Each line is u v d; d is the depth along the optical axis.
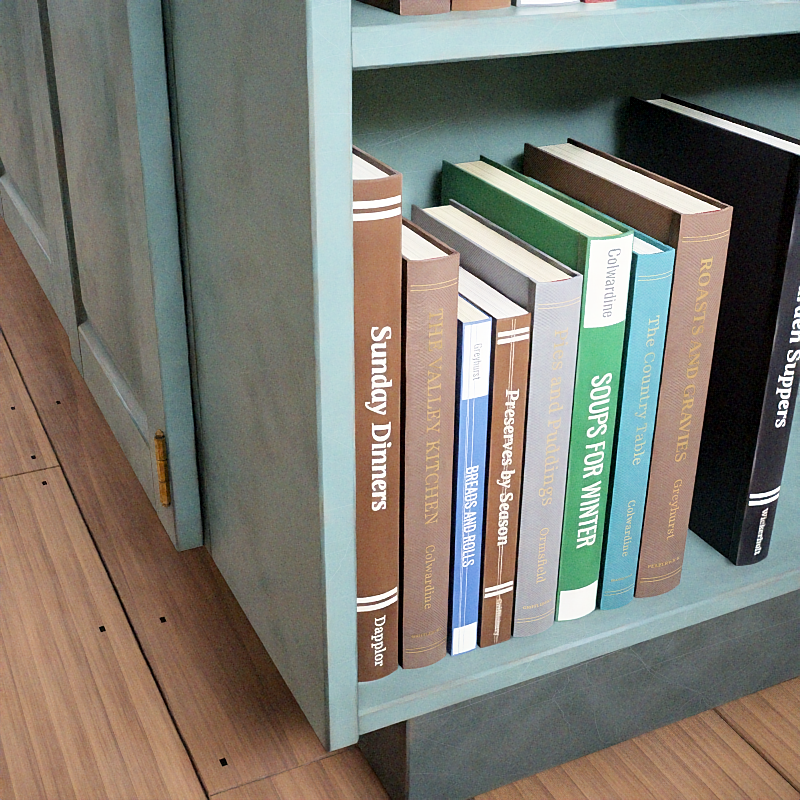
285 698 0.840
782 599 0.813
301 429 0.581
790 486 0.880
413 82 0.736
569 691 0.753
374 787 0.765
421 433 0.619
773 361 0.718
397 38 0.498
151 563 0.988
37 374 1.312
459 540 0.664
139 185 0.709
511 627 0.718
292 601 0.656
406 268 0.577
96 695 0.841
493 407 0.634
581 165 0.734
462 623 0.693
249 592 0.741
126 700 0.837
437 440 0.625
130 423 0.891
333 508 0.582
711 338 0.684
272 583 0.687
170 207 0.713
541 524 0.683
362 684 0.679
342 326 0.540
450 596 0.685
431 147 0.761
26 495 1.083
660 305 0.653
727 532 0.788
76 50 0.812
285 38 0.499
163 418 0.775
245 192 0.590
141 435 0.861
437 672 0.689
